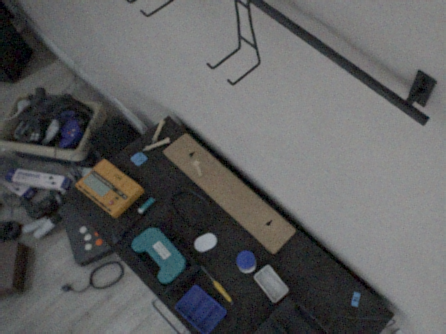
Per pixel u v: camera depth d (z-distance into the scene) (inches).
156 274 43.67
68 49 75.50
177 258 42.88
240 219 46.52
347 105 24.29
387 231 32.53
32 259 67.92
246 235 46.38
